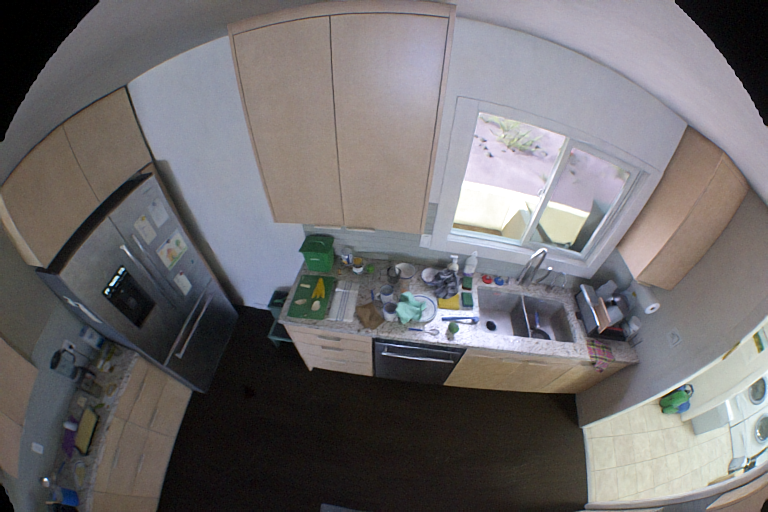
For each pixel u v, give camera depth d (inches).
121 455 43.77
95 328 48.07
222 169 52.98
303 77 27.32
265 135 35.09
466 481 70.75
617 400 63.38
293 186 43.51
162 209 51.61
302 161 39.19
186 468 65.67
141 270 47.10
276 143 36.38
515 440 78.07
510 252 64.37
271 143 36.36
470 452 76.24
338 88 28.78
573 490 65.84
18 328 21.90
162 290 57.11
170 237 56.94
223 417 78.28
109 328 42.78
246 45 22.24
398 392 88.04
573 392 82.16
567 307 67.31
